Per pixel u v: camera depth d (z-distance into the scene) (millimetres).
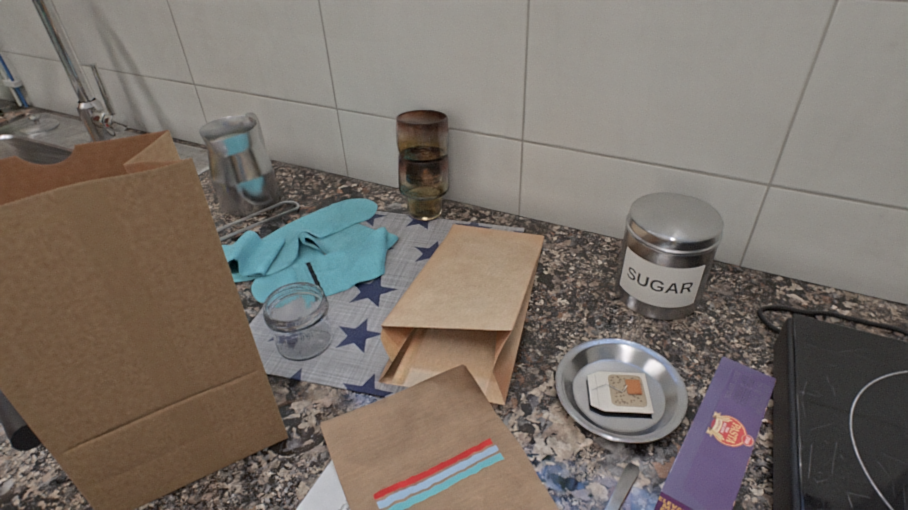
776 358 528
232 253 677
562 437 492
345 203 821
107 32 947
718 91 579
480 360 565
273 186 817
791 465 406
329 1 722
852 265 620
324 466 474
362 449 476
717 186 637
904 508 371
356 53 750
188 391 418
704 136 612
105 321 360
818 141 564
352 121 822
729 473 322
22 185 360
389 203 825
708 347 575
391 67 739
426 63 712
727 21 539
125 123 982
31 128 1067
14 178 356
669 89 599
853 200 581
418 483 450
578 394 529
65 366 358
